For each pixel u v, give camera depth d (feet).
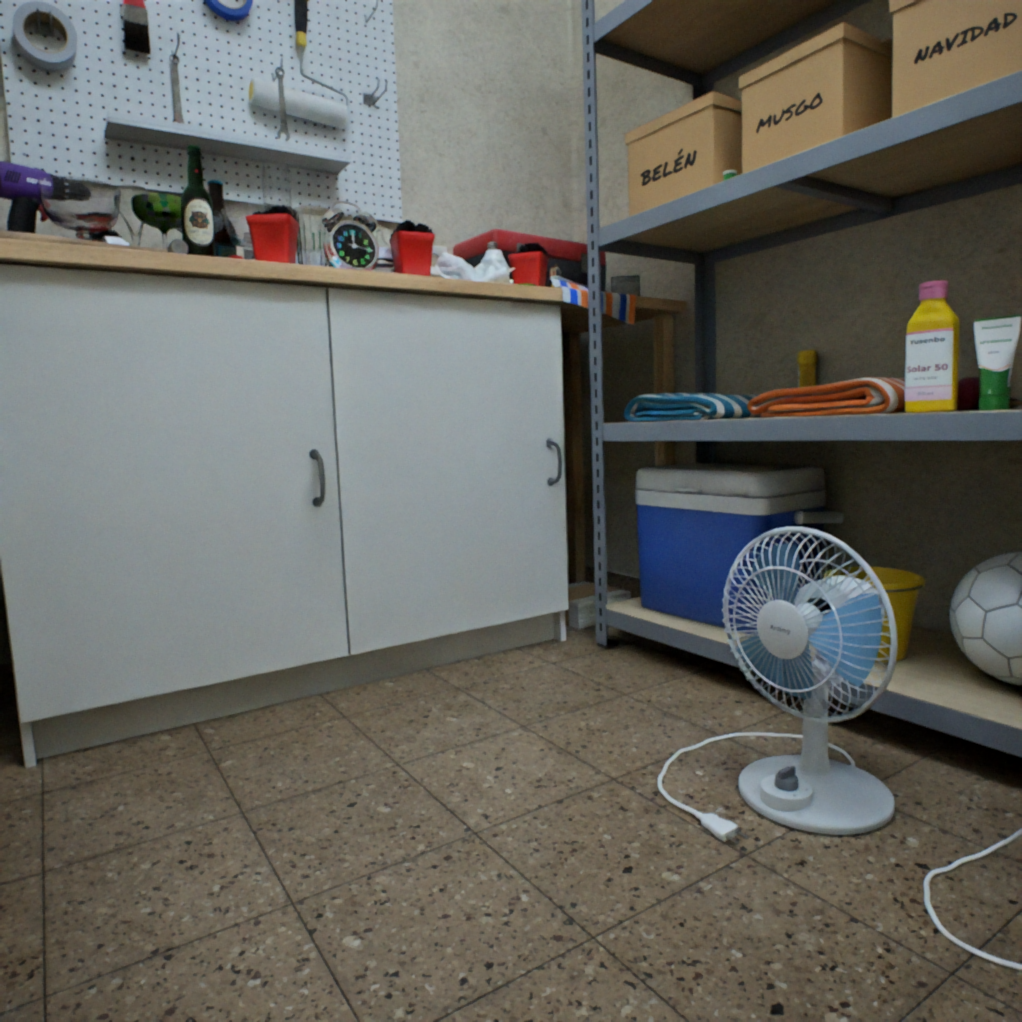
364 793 3.585
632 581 7.356
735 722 4.272
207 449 4.314
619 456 7.391
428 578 5.206
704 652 4.905
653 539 5.539
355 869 2.959
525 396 5.550
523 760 3.885
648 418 5.528
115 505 4.066
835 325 5.278
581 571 7.801
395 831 3.233
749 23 5.256
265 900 2.775
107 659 4.101
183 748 4.168
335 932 2.584
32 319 3.781
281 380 4.525
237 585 4.471
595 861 2.959
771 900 2.673
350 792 3.599
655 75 6.505
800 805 3.163
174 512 4.240
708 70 5.961
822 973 2.306
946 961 2.330
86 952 2.510
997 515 4.481
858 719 4.244
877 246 4.960
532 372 5.569
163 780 3.782
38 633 3.904
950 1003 2.160
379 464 4.931
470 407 5.290
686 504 5.224
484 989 2.296
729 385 6.140
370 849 3.099
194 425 4.264
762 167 4.176
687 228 5.401
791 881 2.779
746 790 3.383
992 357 3.504
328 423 4.713
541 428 5.656
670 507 5.359
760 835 3.098
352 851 3.088
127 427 4.069
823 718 3.169
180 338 4.186
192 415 4.254
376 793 3.581
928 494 4.828
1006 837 3.000
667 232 5.499
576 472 7.660
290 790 3.638
